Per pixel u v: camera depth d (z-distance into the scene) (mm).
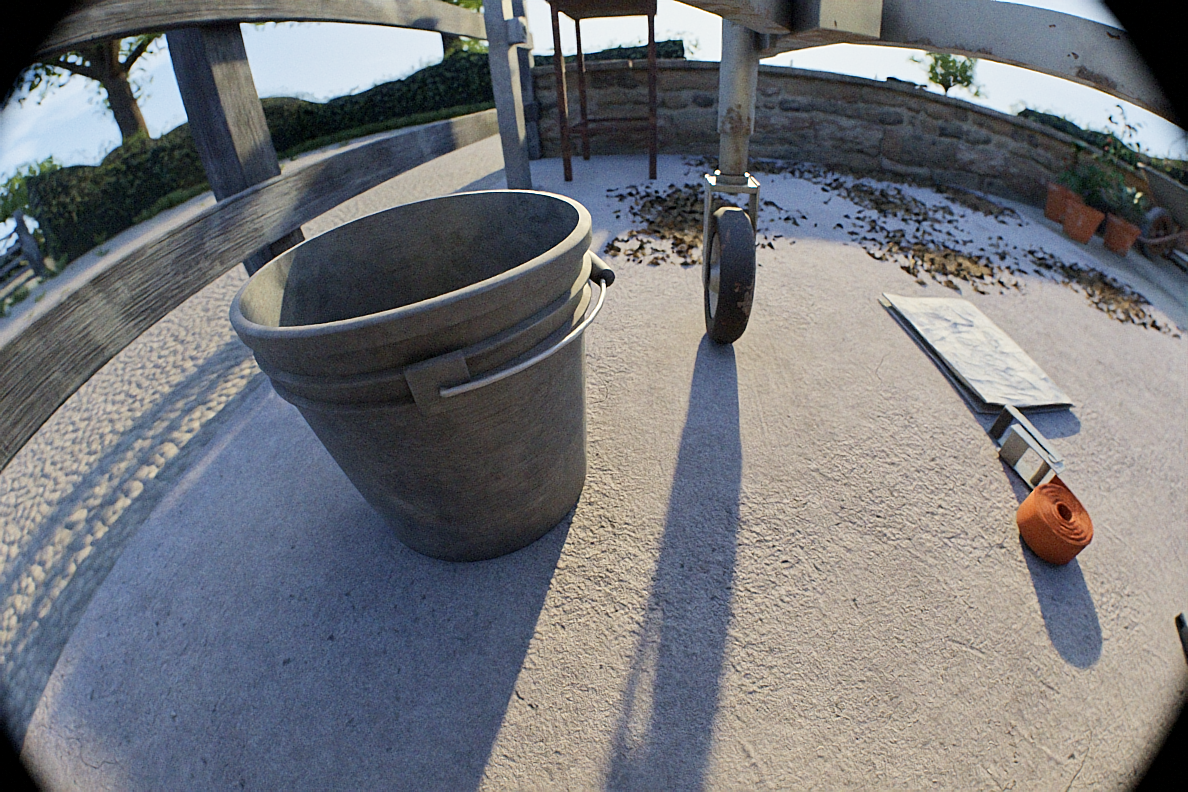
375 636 336
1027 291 791
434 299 208
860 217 1140
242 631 331
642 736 271
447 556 383
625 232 1059
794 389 551
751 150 1969
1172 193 977
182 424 604
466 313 215
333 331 197
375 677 308
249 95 467
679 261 894
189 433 583
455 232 424
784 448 474
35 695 224
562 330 285
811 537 384
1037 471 375
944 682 260
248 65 444
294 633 334
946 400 513
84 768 185
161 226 3632
